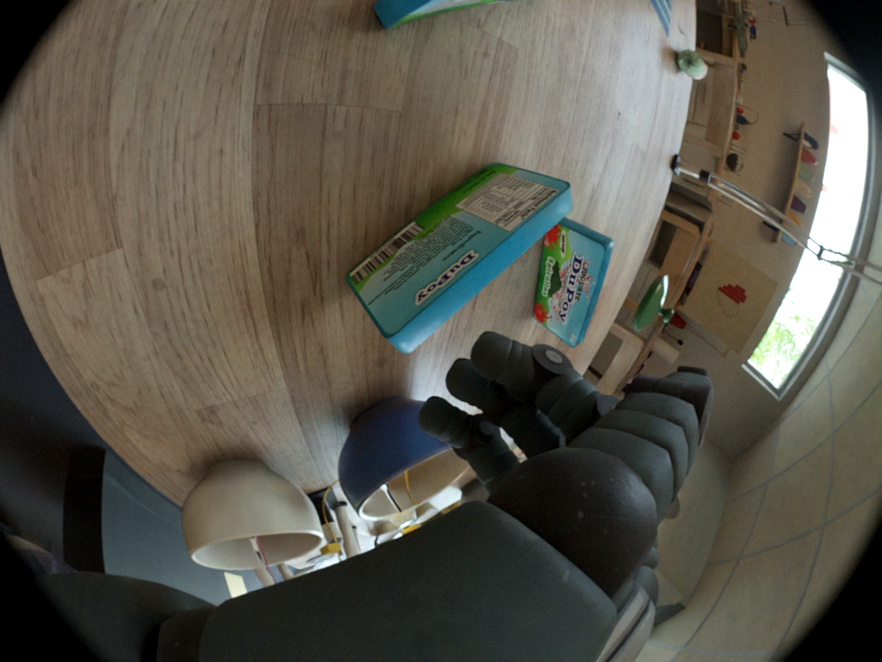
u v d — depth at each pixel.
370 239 0.186
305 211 0.150
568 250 0.271
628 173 0.331
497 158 0.203
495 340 0.065
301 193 0.142
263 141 0.112
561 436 0.064
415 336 0.148
